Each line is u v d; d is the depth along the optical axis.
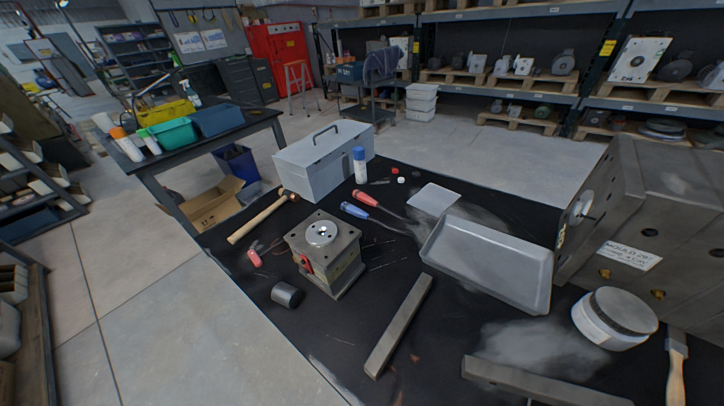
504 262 0.633
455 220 0.736
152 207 2.474
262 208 0.907
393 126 3.671
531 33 3.001
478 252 0.665
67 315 1.557
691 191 0.379
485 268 0.623
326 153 0.864
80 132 4.856
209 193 2.230
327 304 0.582
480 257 0.652
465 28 3.404
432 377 0.449
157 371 1.254
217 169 3.027
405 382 0.446
